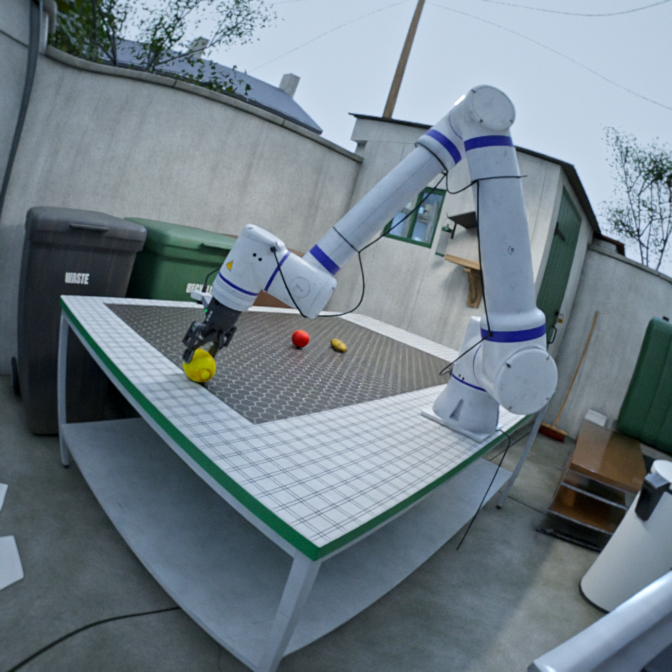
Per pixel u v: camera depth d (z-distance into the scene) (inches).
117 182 82.32
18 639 25.68
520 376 34.69
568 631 42.56
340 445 33.88
